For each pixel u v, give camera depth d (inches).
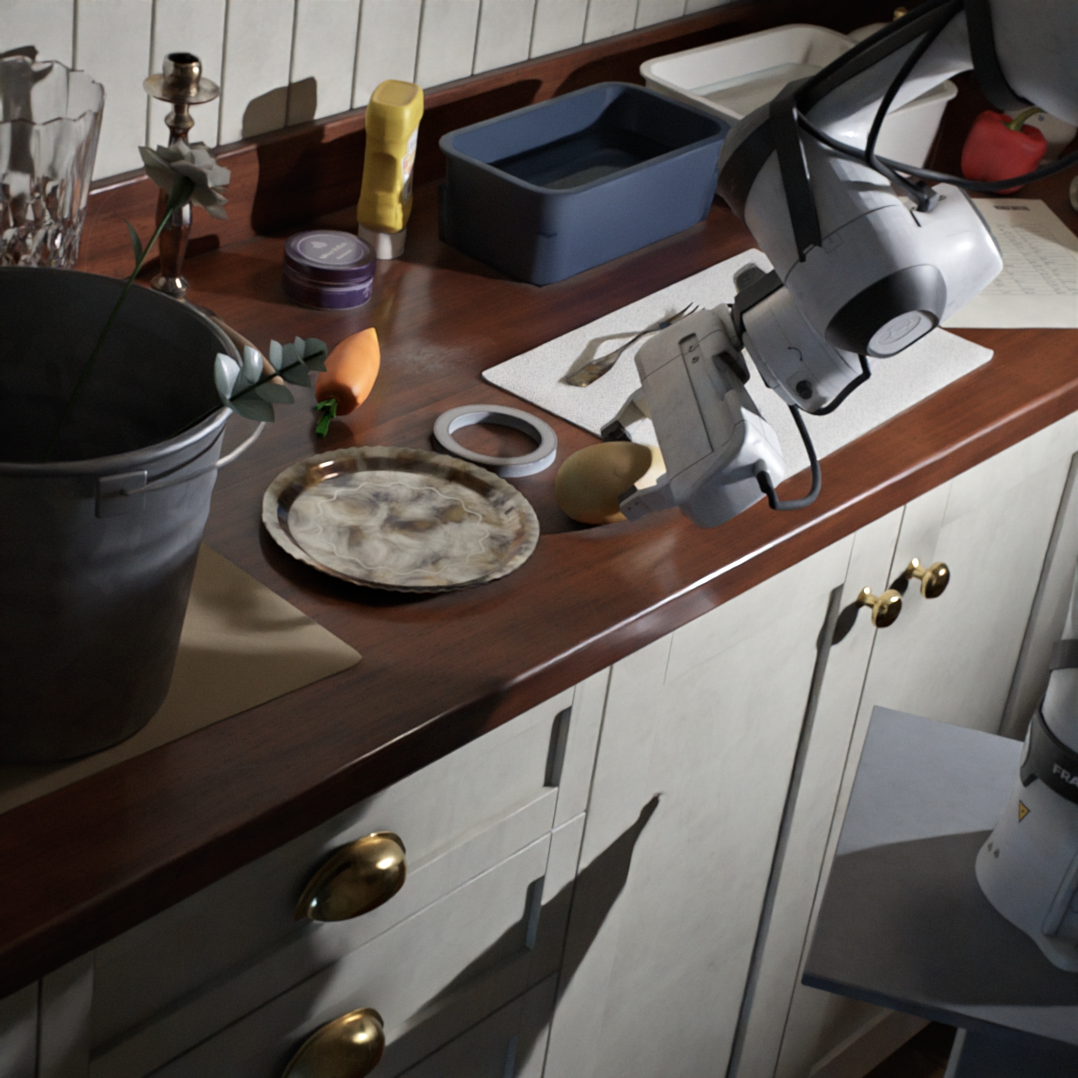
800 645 81.99
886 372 84.95
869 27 105.60
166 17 80.80
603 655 69.75
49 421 65.09
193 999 63.55
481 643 68.00
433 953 72.31
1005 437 84.01
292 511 72.33
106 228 82.13
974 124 99.59
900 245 66.47
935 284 67.13
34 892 57.04
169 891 58.94
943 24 64.22
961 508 86.24
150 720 63.01
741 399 70.93
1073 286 93.30
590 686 71.99
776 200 67.27
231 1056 65.90
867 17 112.44
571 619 69.60
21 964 55.88
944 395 84.34
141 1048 62.61
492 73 94.31
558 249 86.72
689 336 74.90
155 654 61.23
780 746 84.10
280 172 87.34
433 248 89.02
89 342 64.19
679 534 74.30
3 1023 57.95
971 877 71.29
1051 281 93.44
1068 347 88.80
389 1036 72.17
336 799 62.65
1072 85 62.28
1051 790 68.28
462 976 74.19
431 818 69.06
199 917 62.65
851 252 66.35
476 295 86.24
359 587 69.59
